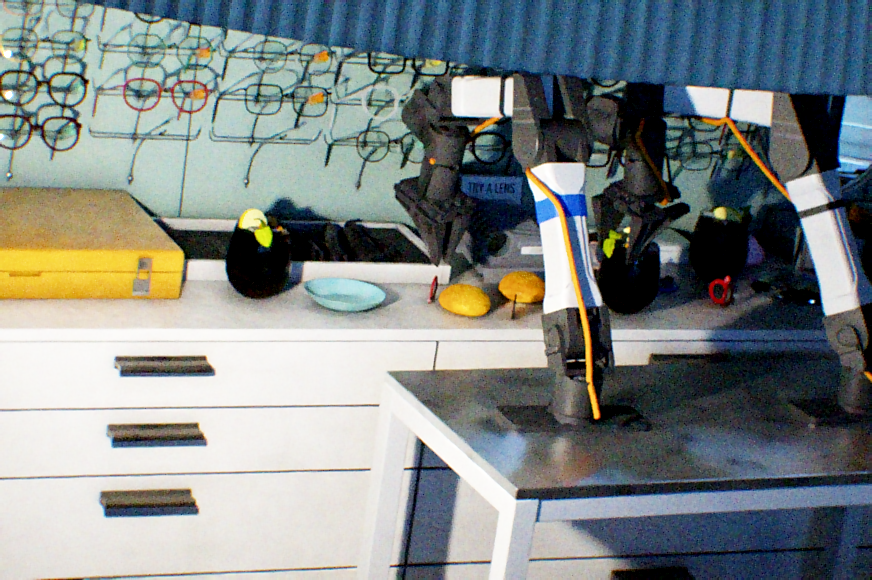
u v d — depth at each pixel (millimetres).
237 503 3493
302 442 3499
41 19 3591
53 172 3676
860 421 3450
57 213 3555
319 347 3459
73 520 3405
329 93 3661
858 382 3445
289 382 3459
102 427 3374
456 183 3568
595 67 660
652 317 3714
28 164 3657
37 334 3290
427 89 3584
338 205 3871
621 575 3776
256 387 3442
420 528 3622
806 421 3423
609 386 3448
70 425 3355
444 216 3554
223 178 3782
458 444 3181
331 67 3788
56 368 3319
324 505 3547
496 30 653
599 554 3759
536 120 3267
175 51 3685
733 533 3842
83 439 3369
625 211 3620
